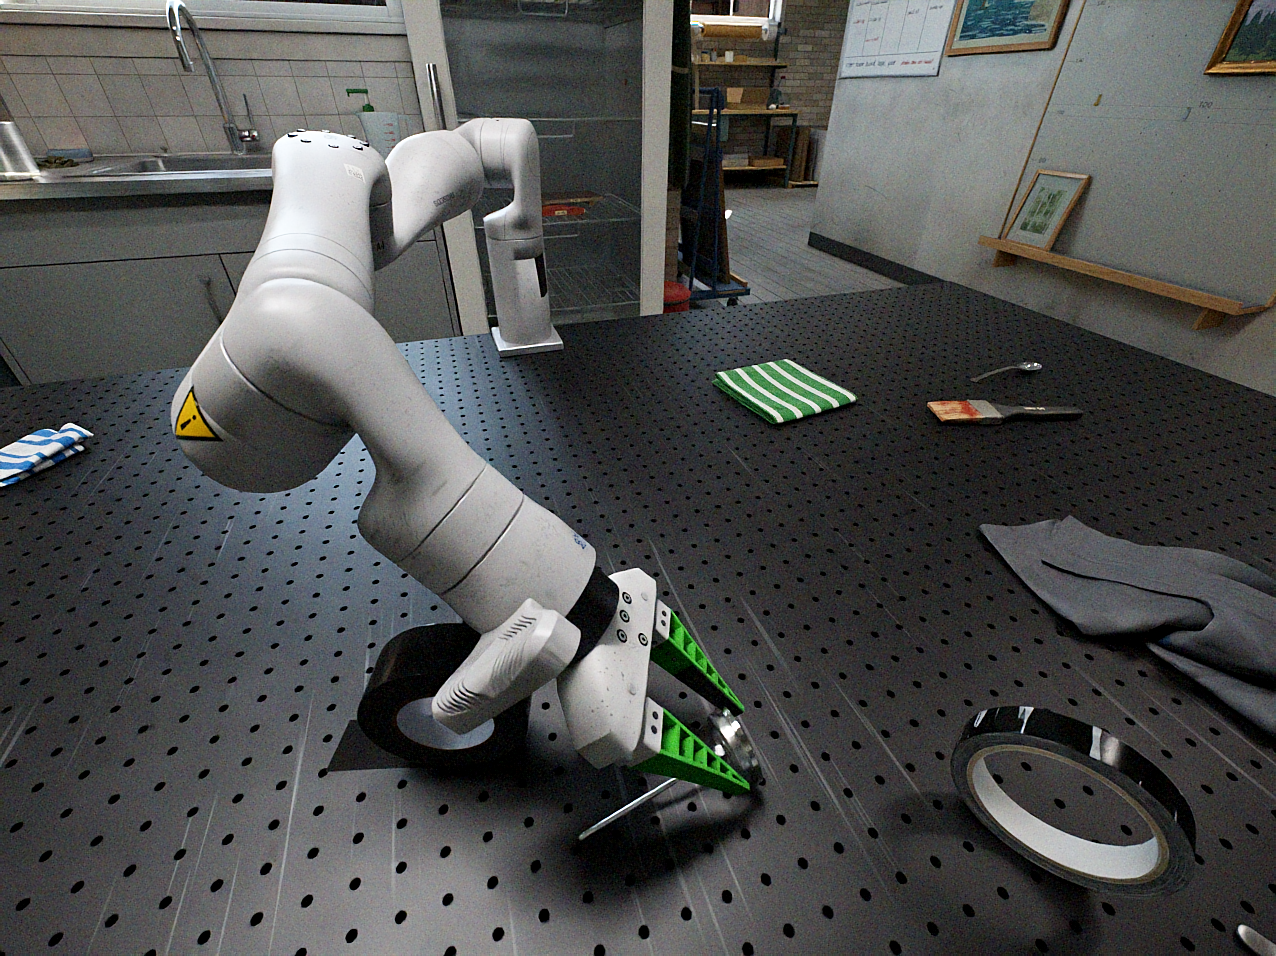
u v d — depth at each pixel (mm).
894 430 751
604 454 692
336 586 507
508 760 376
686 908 310
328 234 338
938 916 306
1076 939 298
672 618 378
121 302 1380
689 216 2833
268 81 1661
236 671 433
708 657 445
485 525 267
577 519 588
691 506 607
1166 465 677
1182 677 432
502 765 374
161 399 809
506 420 762
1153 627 442
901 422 762
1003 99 2878
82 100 1561
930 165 3369
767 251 4453
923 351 970
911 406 801
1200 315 2160
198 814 348
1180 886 272
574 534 305
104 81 1555
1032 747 295
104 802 353
